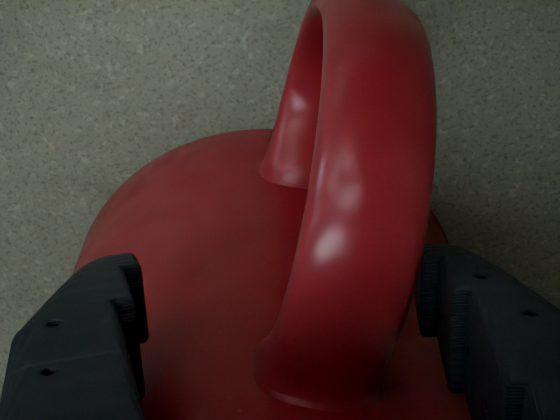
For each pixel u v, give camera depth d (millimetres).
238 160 179
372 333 113
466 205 201
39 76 188
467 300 111
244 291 139
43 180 198
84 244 194
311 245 110
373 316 112
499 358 97
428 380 133
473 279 112
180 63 187
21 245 205
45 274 208
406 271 111
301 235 112
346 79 117
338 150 112
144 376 126
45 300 211
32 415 90
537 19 183
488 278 113
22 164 197
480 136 194
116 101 190
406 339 139
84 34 184
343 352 114
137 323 124
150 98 190
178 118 192
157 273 150
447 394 133
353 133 112
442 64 187
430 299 123
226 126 193
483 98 190
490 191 200
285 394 118
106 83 189
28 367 98
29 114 192
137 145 195
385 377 127
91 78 188
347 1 132
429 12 182
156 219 167
